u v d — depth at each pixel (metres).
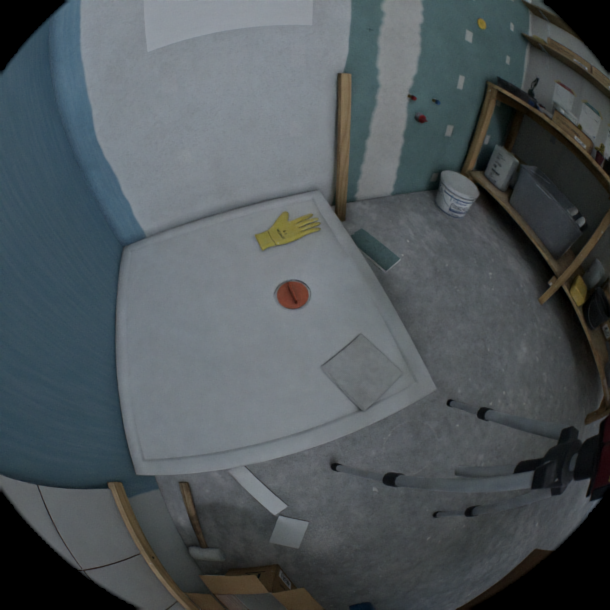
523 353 0.752
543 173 0.853
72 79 0.275
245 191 0.957
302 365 0.667
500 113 0.895
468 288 0.940
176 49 0.408
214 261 0.863
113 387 0.557
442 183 1.107
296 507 0.510
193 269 0.844
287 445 0.531
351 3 0.397
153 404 0.570
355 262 0.846
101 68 0.320
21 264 0.270
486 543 0.278
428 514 0.453
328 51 0.567
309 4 0.391
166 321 0.725
